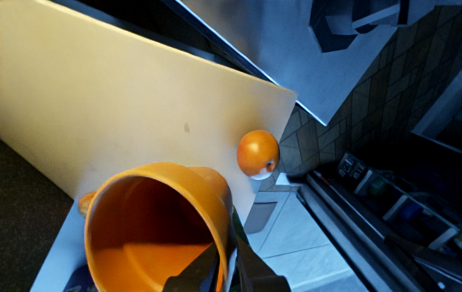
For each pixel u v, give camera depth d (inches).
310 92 21.89
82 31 8.18
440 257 5.45
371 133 69.51
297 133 55.29
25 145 9.56
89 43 8.44
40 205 9.72
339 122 59.70
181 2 13.39
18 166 9.37
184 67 10.35
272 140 12.60
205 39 34.06
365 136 69.11
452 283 45.15
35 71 8.31
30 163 10.05
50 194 10.45
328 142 62.91
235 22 15.30
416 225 60.63
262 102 13.38
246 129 14.08
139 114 10.75
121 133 10.91
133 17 28.95
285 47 17.96
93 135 10.42
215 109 12.34
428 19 51.07
